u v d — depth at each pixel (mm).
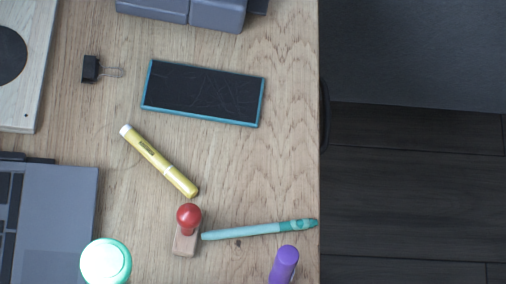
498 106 1953
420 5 1657
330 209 2027
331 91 1919
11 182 1170
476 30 1718
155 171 1217
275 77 1293
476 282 1983
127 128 1222
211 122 1255
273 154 1243
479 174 2095
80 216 1157
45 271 1122
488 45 1761
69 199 1165
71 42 1288
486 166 2106
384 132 2119
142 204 1196
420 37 1742
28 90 1229
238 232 1176
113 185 1203
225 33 1317
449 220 2040
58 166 1183
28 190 1165
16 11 1280
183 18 1297
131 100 1258
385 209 2038
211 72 1277
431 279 1977
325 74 1862
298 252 1093
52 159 1203
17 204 1156
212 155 1234
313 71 1303
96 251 950
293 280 1170
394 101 1952
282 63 1304
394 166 2085
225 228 1192
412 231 2021
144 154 1213
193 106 1252
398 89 1906
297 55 1312
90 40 1292
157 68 1272
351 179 2062
